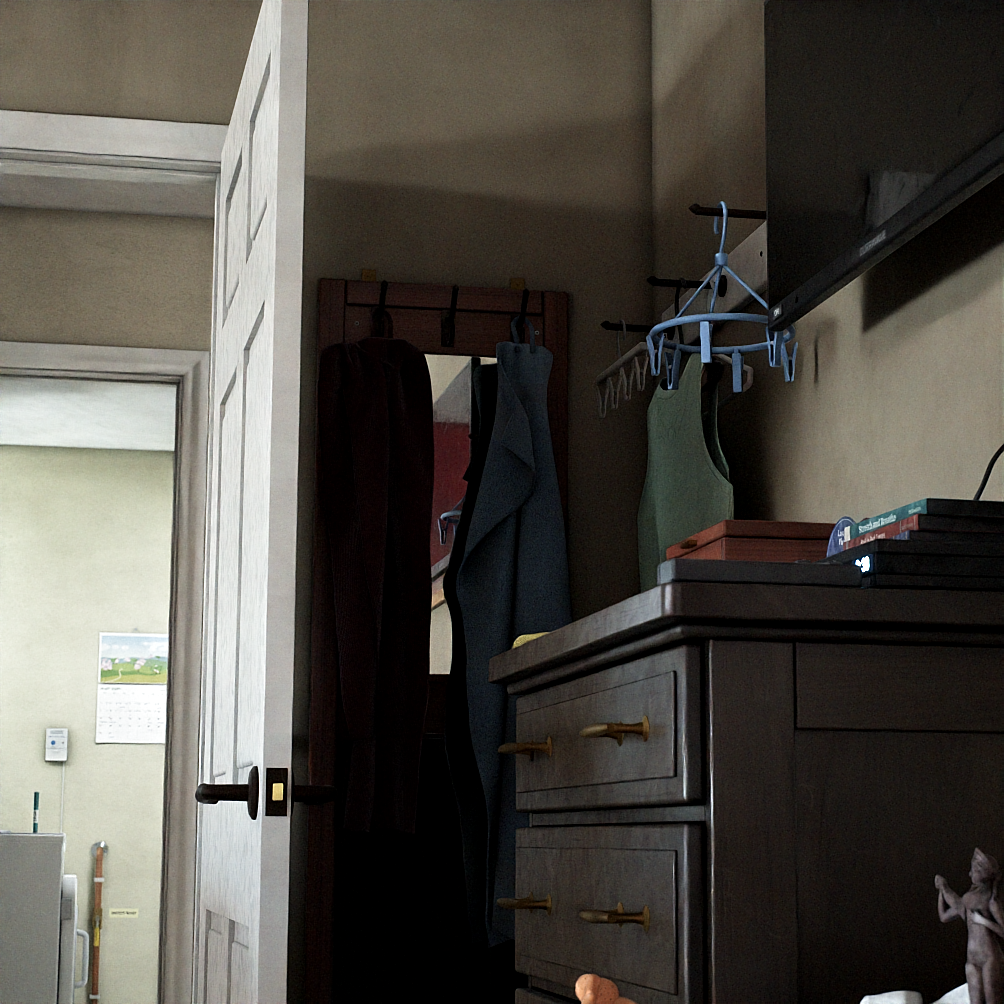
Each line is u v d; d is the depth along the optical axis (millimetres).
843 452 2766
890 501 2598
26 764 8316
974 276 2374
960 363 2404
